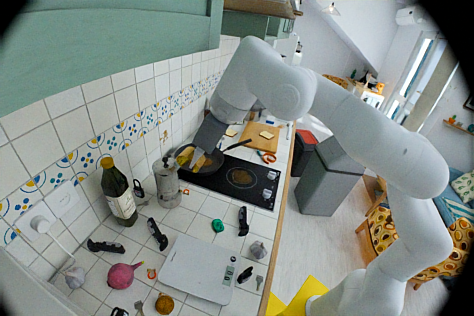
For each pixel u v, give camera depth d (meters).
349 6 3.226
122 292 0.480
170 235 0.638
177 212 0.715
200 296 0.487
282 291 1.332
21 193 0.348
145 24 0.171
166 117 0.839
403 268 0.329
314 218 1.904
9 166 0.311
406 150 0.233
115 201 0.545
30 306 0.226
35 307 0.227
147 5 0.171
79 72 0.129
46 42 0.098
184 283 0.509
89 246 0.550
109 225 0.634
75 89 0.407
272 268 0.585
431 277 1.138
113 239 0.597
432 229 0.249
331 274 1.454
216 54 1.113
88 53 0.130
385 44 3.362
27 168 0.350
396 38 3.111
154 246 0.600
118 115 0.572
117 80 0.519
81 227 0.550
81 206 0.531
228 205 0.769
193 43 0.268
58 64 0.111
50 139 0.386
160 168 0.616
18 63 0.087
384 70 3.481
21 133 0.319
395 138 0.235
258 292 0.526
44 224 0.386
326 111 0.338
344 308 0.410
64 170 0.446
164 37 0.205
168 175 0.612
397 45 3.049
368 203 2.153
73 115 0.425
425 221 0.262
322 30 4.574
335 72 5.077
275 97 0.264
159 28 0.192
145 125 0.718
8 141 0.298
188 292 0.491
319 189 1.673
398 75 2.903
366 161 0.268
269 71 0.258
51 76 0.110
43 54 0.099
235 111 0.330
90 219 0.580
